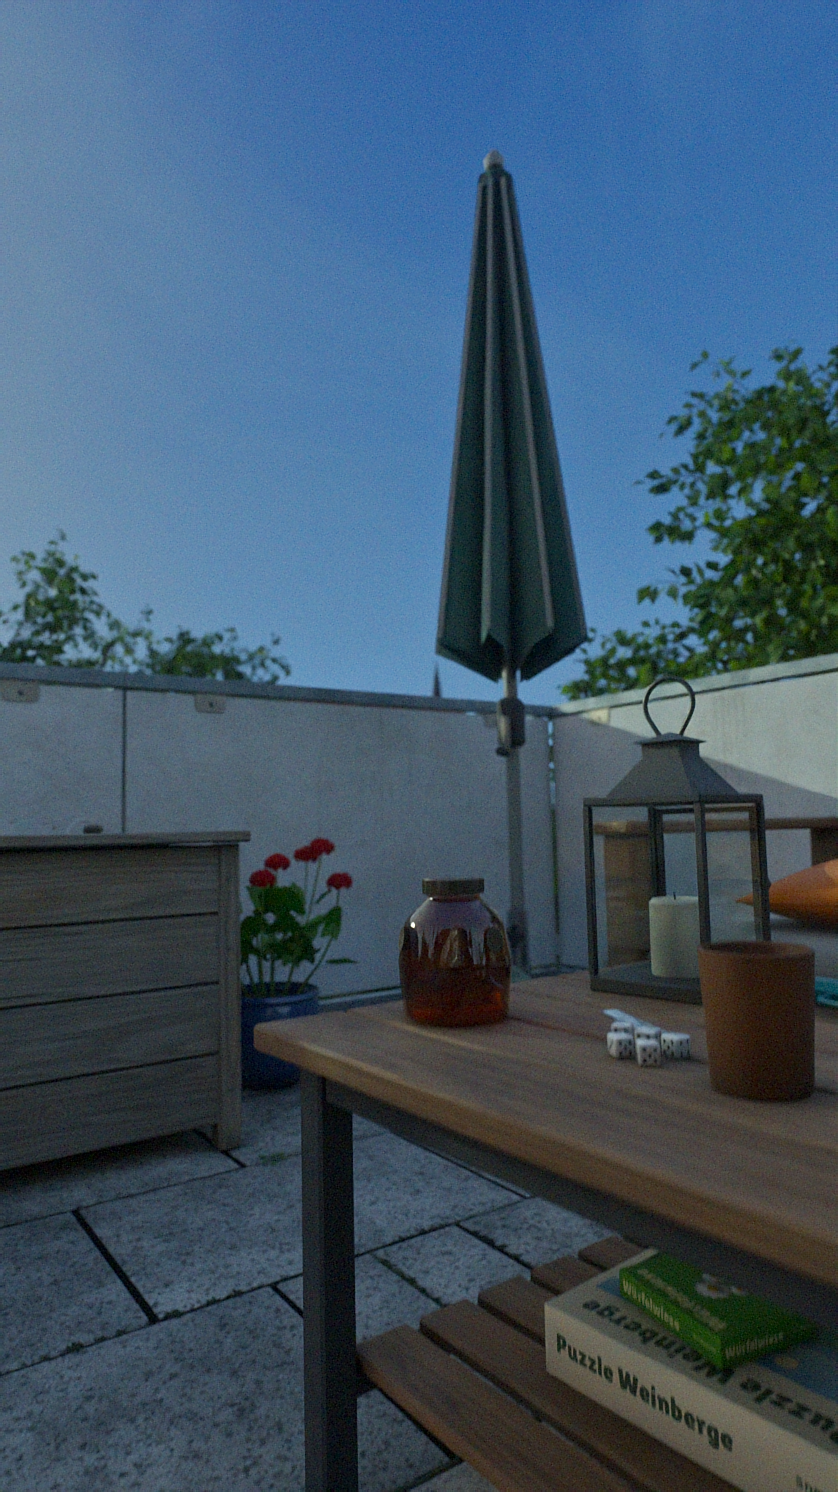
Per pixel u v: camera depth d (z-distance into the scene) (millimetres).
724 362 7834
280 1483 800
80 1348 1016
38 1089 1469
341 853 2728
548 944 3170
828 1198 405
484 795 3061
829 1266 369
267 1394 927
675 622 7465
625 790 927
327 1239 753
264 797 2599
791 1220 385
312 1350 755
